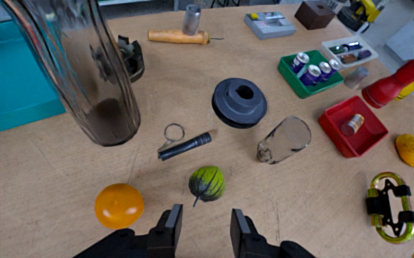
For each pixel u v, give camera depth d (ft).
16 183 0.669
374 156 1.126
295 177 0.940
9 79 0.846
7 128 0.737
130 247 0.295
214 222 0.765
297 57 1.159
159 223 0.381
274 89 1.201
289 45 1.483
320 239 0.817
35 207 0.649
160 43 1.182
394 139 1.246
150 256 0.237
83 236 0.644
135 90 0.980
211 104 1.040
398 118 1.372
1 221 0.604
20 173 0.688
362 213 0.922
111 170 0.774
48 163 0.729
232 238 0.424
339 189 0.960
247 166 0.913
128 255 0.290
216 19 1.436
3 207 0.624
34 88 0.854
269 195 0.868
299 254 0.287
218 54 1.244
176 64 1.124
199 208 0.779
